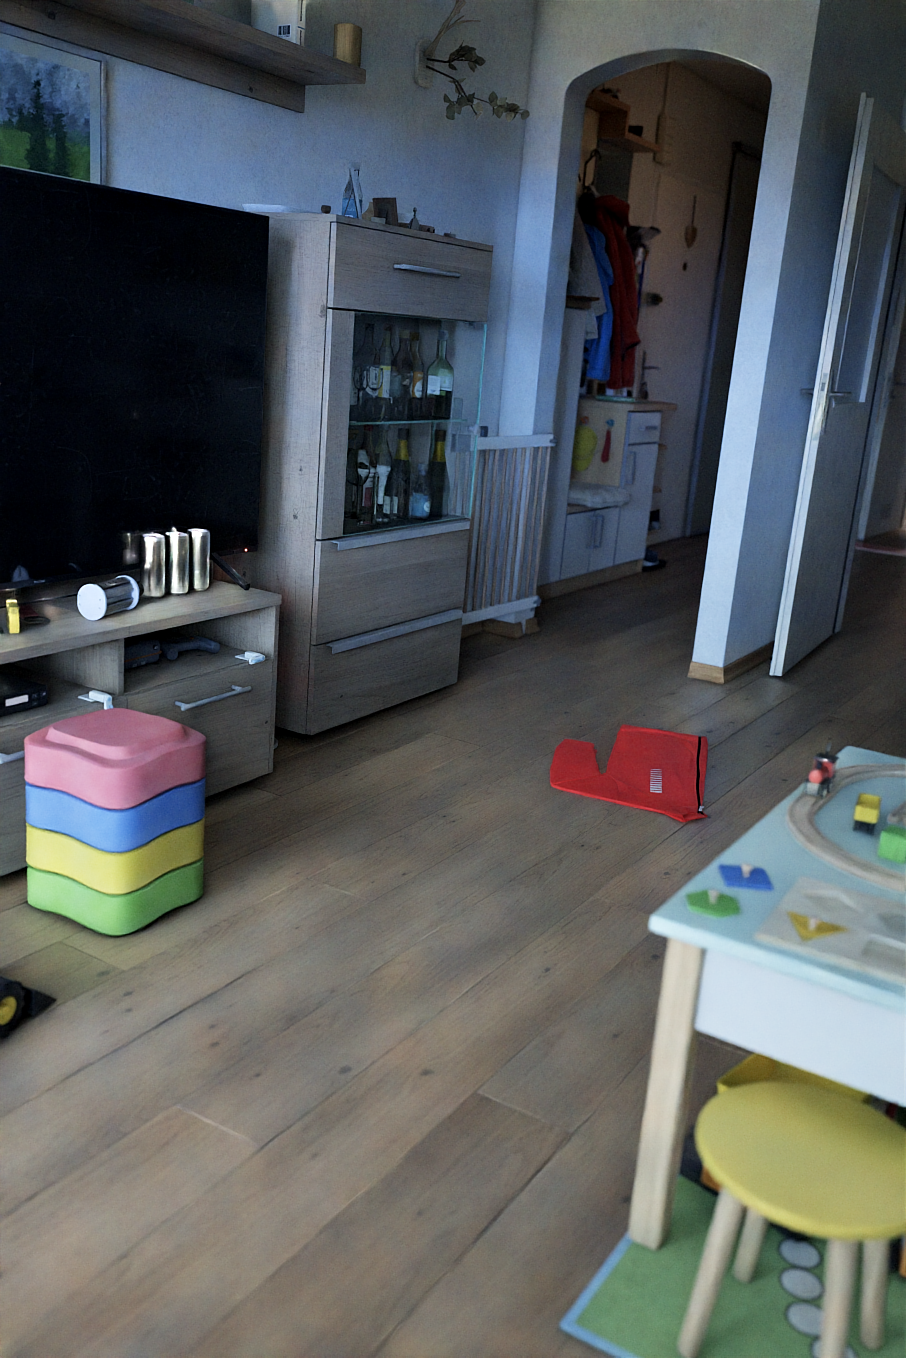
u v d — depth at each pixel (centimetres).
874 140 432.4
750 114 757.9
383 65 383.1
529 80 454.8
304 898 261.9
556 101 451.0
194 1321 150.7
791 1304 160.3
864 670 496.2
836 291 436.5
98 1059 200.8
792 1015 151.8
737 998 155.2
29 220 250.7
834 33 416.6
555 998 230.4
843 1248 136.9
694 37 421.6
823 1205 135.6
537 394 478.3
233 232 299.5
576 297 517.6
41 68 280.2
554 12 445.3
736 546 447.3
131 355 280.4
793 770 368.7
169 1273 157.7
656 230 658.2
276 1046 208.1
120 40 296.5
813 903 160.6
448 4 404.4
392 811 312.6
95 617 271.1
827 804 199.4
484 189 444.6
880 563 767.0
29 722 252.5
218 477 312.7
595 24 438.4
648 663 479.6
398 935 249.2
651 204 667.3
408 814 311.5
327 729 371.2
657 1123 163.1
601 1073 208.0
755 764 371.3
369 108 381.6
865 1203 136.5
